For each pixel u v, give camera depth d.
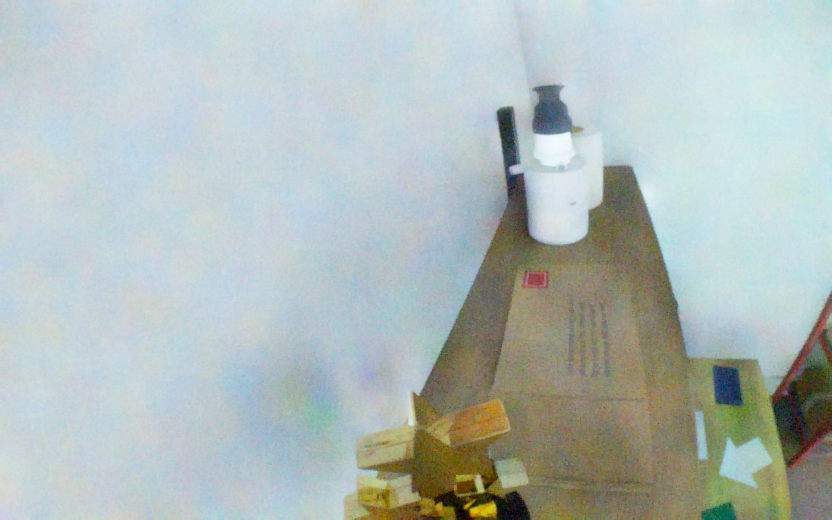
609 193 0.471
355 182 0.258
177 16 0.121
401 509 0.106
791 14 0.498
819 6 0.425
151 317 0.126
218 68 0.147
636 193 0.452
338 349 0.245
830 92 0.529
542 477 0.170
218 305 0.158
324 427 0.230
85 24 0.085
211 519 0.140
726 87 0.734
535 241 0.410
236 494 0.158
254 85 0.169
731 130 0.789
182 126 0.135
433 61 0.376
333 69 0.226
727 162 0.844
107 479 0.097
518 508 0.151
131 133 0.114
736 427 0.504
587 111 0.996
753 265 0.944
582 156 0.373
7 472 0.059
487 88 0.585
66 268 0.093
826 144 0.609
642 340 0.244
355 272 0.262
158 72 0.120
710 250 1.014
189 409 0.140
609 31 0.829
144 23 0.108
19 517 0.057
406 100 0.322
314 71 0.210
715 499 0.409
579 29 0.867
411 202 0.338
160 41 0.117
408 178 0.331
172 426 0.130
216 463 0.149
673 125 0.883
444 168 0.410
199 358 0.147
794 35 0.525
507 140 0.585
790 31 0.527
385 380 0.305
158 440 0.123
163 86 0.123
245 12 0.155
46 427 0.078
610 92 0.929
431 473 0.096
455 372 0.273
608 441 0.174
